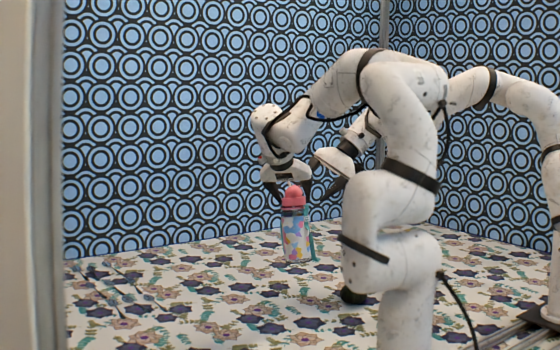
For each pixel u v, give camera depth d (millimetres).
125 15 1904
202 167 2109
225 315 1459
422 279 991
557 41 2050
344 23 2522
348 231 970
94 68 1844
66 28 1780
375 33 2643
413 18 2549
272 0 2280
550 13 2070
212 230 2143
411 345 986
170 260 1868
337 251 2047
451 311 1530
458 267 1899
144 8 1946
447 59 2412
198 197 2102
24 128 541
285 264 1886
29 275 544
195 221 2097
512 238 2174
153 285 1636
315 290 1664
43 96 557
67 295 1511
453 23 2390
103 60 1862
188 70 2061
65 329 567
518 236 2155
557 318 1390
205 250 1995
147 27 1956
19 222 563
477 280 1775
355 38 2566
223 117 2159
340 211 2546
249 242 2116
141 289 1599
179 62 2038
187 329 1362
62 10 560
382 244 973
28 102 542
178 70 2036
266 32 2268
